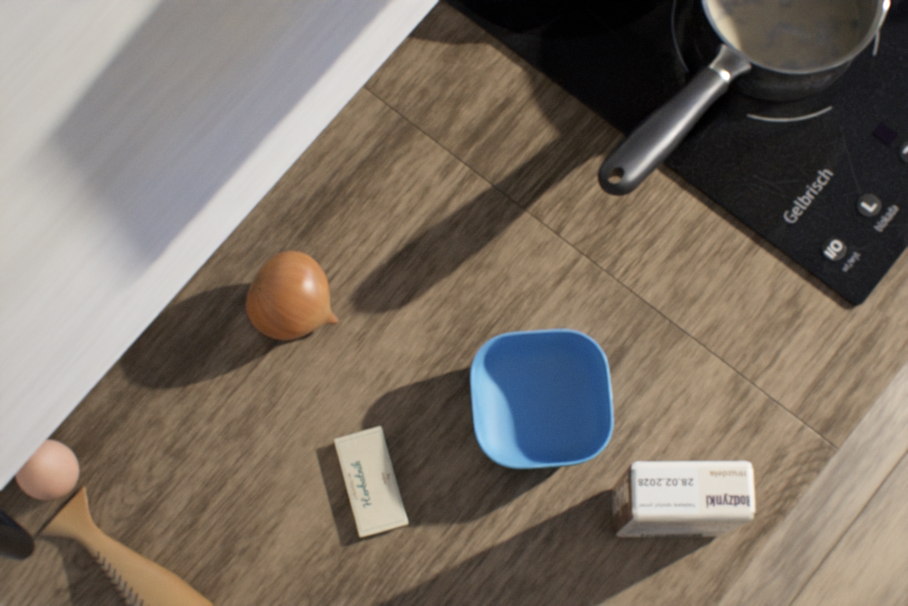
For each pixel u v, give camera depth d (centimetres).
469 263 119.0
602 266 119.0
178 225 56.4
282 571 113.5
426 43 123.2
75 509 113.9
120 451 115.5
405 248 119.2
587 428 115.2
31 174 43.7
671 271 118.9
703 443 115.8
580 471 115.3
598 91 121.7
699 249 119.3
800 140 120.8
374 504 113.8
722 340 117.6
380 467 114.5
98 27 41.1
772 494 114.9
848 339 117.7
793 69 121.7
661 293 118.5
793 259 118.7
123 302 57.0
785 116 121.3
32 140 42.3
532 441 115.2
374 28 60.0
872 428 207.0
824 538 203.5
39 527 114.2
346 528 114.2
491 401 115.6
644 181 120.6
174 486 114.9
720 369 117.1
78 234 49.3
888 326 117.9
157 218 54.2
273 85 54.9
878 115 121.3
